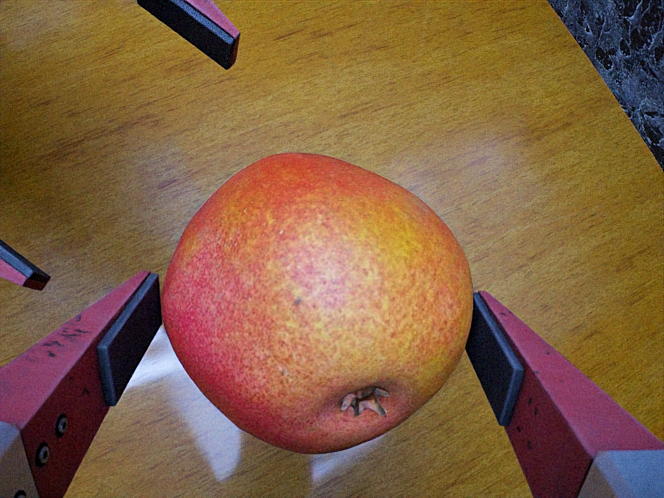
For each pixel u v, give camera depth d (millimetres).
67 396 76
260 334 92
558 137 417
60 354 81
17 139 365
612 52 418
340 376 91
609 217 401
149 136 377
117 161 368
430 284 96
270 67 405
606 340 371
